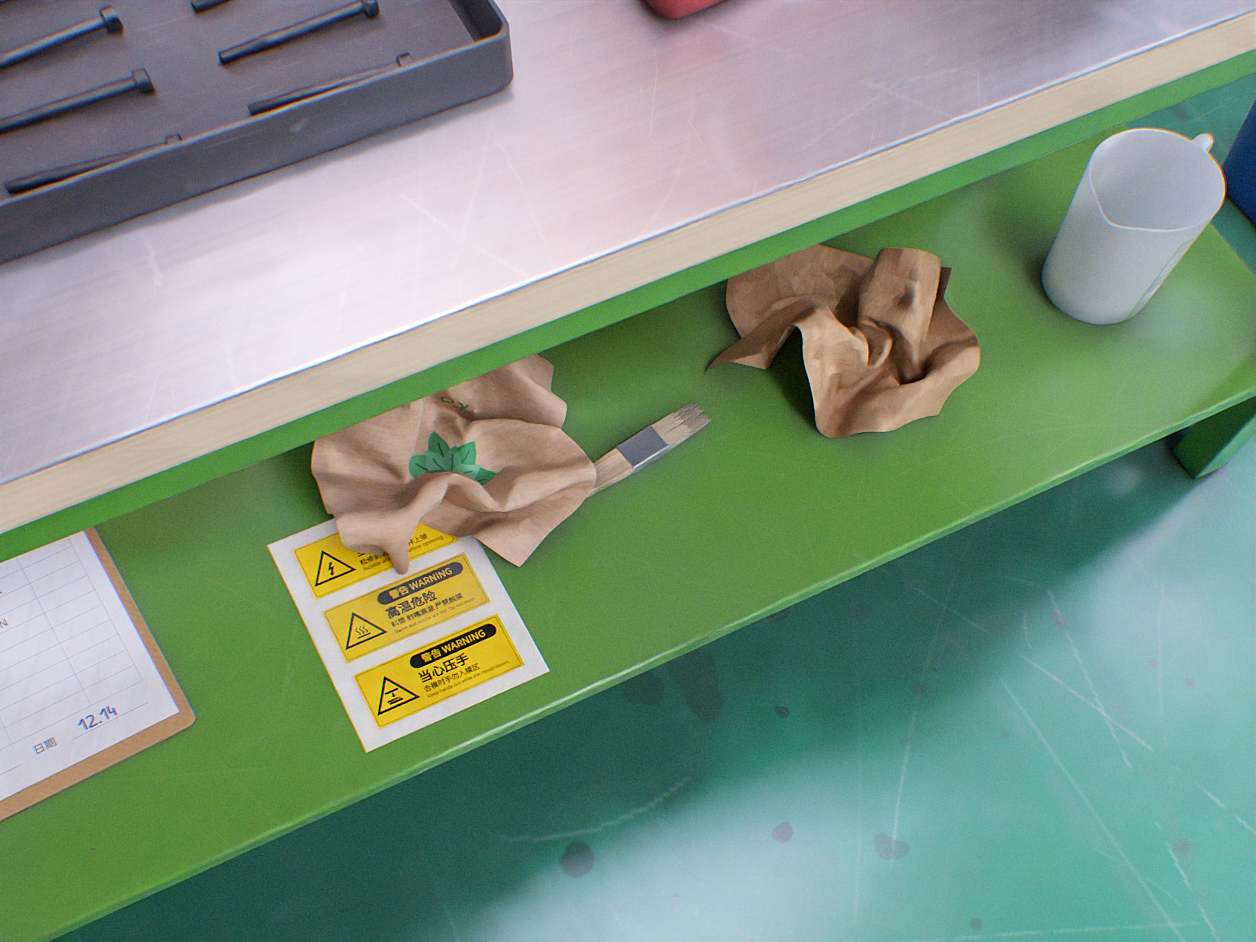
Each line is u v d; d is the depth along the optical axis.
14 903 0.965
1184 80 0.622
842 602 1.321
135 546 1.080
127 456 0.468
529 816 1.225
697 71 0.529
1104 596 1.333
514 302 0.494
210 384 0.464
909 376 1.146
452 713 1.032
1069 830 1.236
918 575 1.336
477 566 1.083
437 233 0.493
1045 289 1.207
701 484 1.120
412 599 1.069
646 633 1.065
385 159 0.506
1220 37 0.563
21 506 0.465
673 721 1.266
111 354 0.467
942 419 1.154
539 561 1.087
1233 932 1.204
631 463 1.112
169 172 0.476
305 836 1.210
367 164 0.505
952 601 1.325
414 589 1.072
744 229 0.524
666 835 1.222
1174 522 1.369
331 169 0.503
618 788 1.238
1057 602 1.329
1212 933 1.203
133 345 0.469
